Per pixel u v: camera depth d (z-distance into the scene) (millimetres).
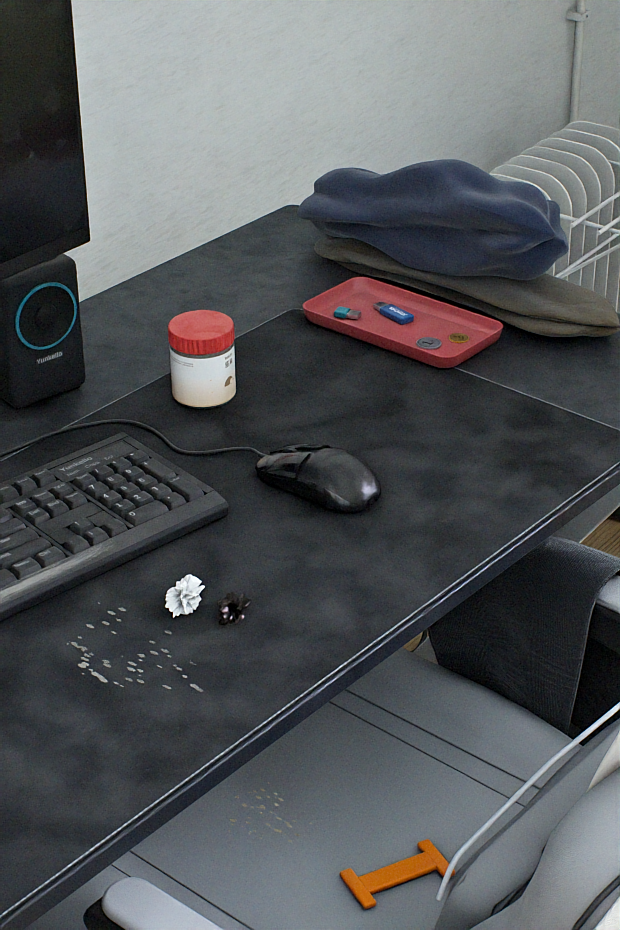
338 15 2367
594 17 2951
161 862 1623
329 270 1984
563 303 1844
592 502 1608
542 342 1836
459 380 1764
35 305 1682
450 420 1699
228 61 2208
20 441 1680
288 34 2291
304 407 1722
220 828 1660
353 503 1557
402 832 1657
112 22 2019
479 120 2749
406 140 2597
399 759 1740
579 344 1831
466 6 2618
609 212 2632
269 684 1366
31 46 1523
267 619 1436
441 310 1879
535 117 2891
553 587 1705
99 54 2017
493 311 1863
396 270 1935
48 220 1606
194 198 2236
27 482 1570
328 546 1522
